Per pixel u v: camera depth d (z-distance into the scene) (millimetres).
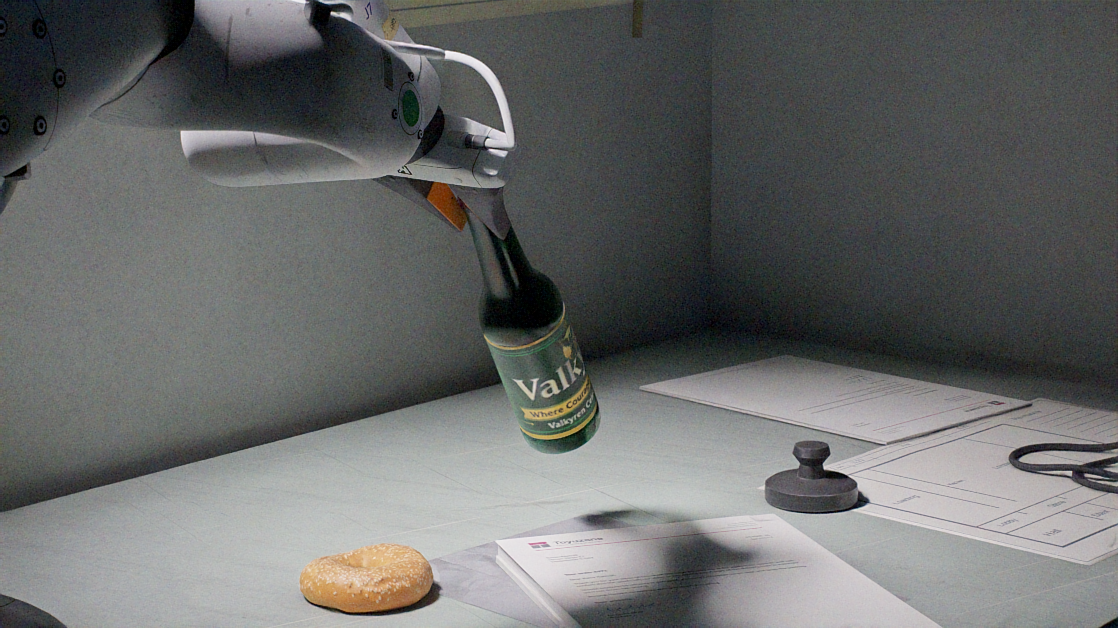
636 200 2263
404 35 1323
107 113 1107
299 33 1145
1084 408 1981
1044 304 2115
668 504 1684
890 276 2226
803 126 2269
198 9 1120
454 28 2025
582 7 2158
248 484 1750
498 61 2077
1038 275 2115
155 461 1816
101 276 1750
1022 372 2143
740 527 1563
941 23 2143
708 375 2111
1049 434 1889
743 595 1414
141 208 1773
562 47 2145
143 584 1500
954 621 1412
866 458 1814
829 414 1947
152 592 1482
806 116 2264
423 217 2024
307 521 1646
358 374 1985
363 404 1994
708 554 1501
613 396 2042
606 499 1699
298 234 1908
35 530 1628
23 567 1539
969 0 2119
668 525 1569
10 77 892
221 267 1845
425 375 2052
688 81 2306
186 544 1590
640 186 2265
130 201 1763
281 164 1232
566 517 1652
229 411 1871
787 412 1956
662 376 2124
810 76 2254
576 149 2180
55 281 1717
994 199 2134
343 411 1976
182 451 1837
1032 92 2090
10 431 1701
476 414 1977
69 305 1730
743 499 1696
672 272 2325
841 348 2247
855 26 2209
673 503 1687
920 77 2168
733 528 1561
